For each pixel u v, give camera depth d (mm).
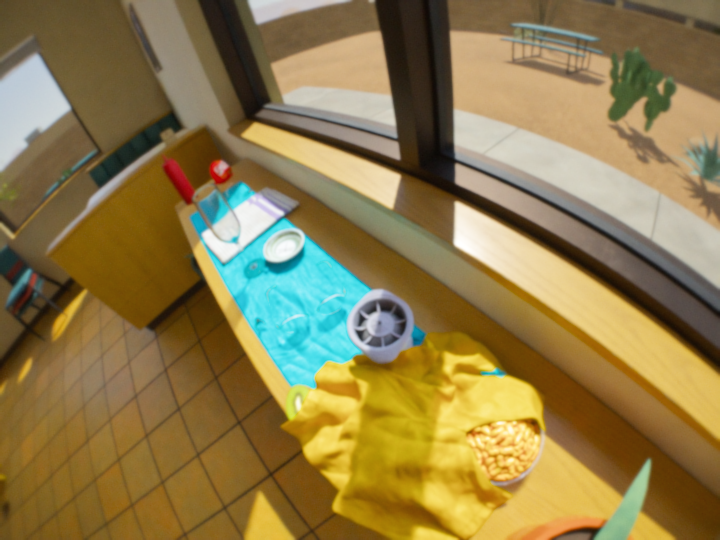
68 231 981
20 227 1715
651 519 181
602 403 309
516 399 304
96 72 1594
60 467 1070
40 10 862
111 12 1336
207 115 1133
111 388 1439
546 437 308
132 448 1164
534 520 244
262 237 673
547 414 327
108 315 1901
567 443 293
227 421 1224
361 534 840
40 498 899
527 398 301
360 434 330
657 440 236
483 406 315
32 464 1067
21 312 1625
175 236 1473
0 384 1677
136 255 1343
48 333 1990
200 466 1086
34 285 1740
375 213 531
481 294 425
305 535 860
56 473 1037
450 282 478
